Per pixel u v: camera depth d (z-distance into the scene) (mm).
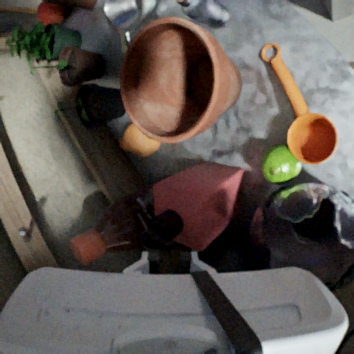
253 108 300
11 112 424
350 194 249
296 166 245
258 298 115
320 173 268
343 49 735
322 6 713
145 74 281
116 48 420
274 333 78
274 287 123
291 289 120
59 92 493
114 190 450
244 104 306
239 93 297
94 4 411
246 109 307
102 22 420
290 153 246
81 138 466
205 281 130
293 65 246
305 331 77
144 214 339
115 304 111
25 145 412
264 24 248
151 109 291
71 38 451
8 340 75
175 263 442
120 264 410
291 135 249
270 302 111
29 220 319
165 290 125
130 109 276
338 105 228
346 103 221
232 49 287
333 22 714
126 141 386
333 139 237
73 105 499
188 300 117
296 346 73
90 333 89
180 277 138
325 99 236
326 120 218
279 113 280
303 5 761
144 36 232
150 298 118
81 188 445
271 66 255
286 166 242
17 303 99
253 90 291
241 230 362
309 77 239
